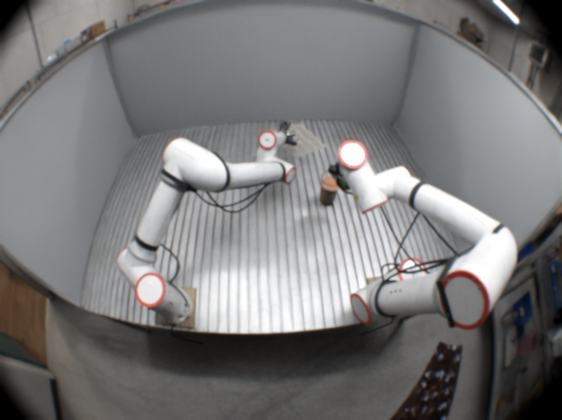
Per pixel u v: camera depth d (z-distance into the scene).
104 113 1.013
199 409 1.040
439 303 0.312
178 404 1.041
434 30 0.703
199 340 1.358
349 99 1.348
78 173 0.844
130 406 0.932
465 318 0.242
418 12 2.359
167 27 0.849
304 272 0.895
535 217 0.368
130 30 0.782
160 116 1.350
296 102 1.371
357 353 1.290
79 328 1.248
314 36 0.998
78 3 0.763
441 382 1.003
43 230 0.569
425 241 0.951
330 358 1.286
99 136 1.003
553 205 0.249
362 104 1.375
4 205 0.302
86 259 0.884
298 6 0.839
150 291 0.615
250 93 1.301
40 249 0.534
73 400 0.712
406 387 1.068
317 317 0.790
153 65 1.035
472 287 0.229
